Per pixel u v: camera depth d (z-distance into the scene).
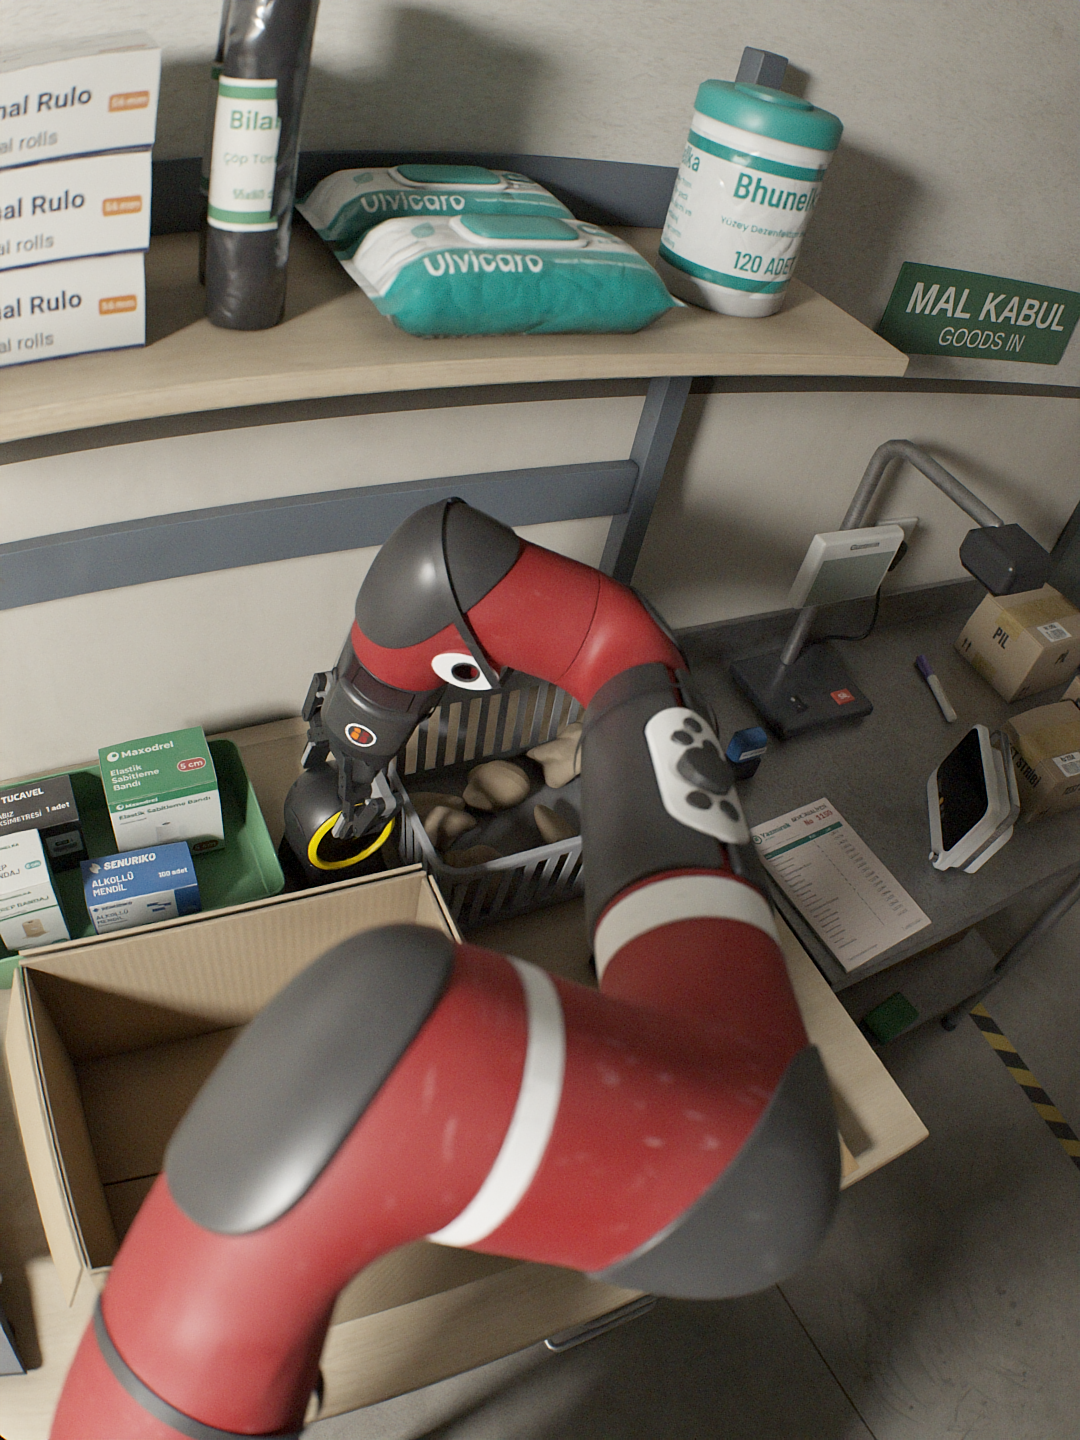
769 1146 0.319
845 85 0.799
